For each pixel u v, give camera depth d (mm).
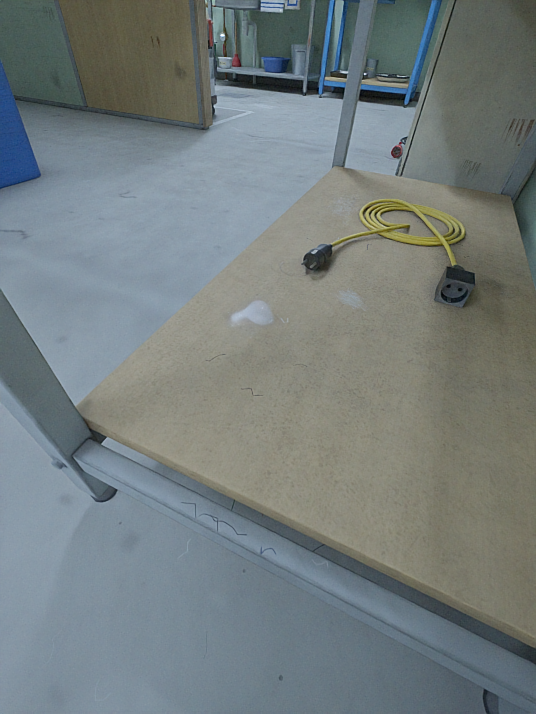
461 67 938
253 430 372
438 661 282
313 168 1673
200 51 1885
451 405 410
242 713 332
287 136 2153
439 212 853
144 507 469
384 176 1070
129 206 1228
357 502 320
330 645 372
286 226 764
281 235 729
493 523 312
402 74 3528
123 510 465
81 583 403
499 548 296
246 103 3022
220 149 1853
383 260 668
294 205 858
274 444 361
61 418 337
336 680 352
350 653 368
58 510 461
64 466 382
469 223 824
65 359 665
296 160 1762
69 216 1143
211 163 1657
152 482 350
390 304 559
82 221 1120
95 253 971
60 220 1118
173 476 503
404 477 340
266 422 381
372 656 367
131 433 363
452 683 355
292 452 355
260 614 389
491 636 384
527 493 334
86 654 358
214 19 3899
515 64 892
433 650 267
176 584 406
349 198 912
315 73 3805
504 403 416
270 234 730
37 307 780
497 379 446
